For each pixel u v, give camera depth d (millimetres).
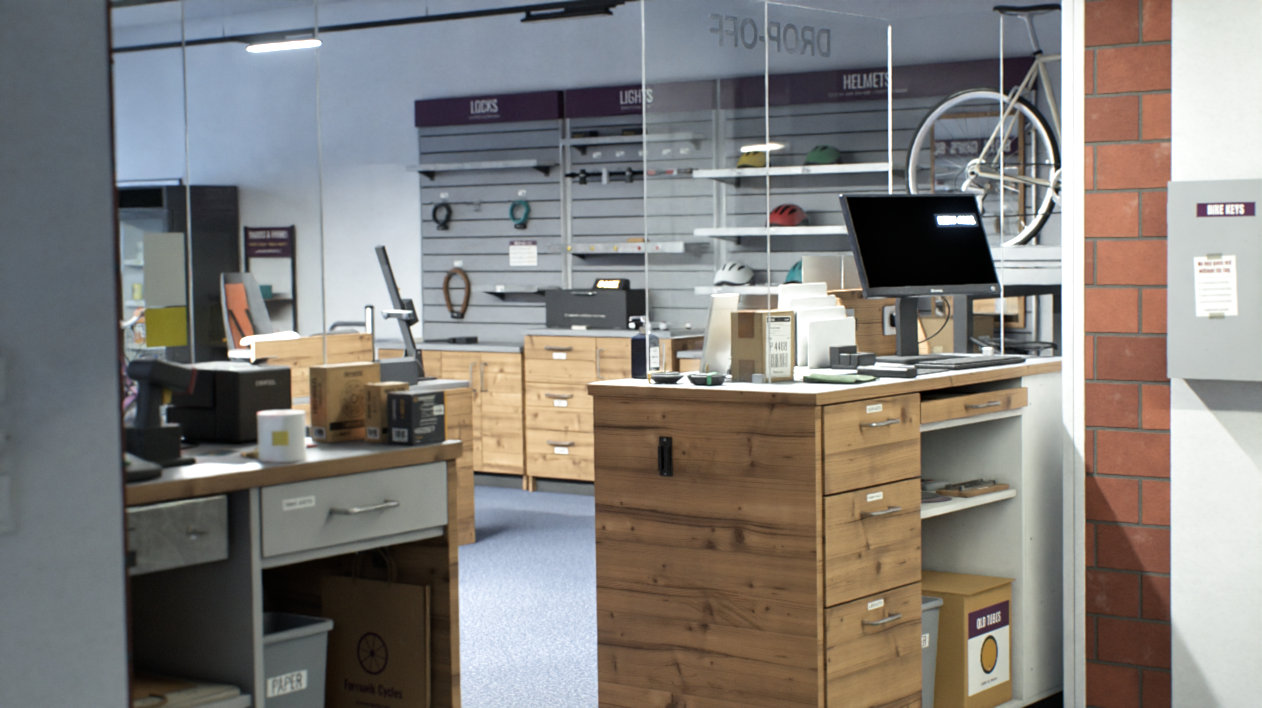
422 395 3627
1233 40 5139
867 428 4849
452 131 11973
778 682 4783
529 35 11620
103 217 2579
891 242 5625
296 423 3382
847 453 4779
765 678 4805
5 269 2466
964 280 5710
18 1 2471
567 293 11178
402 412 3619
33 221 2496
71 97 2536
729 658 4865
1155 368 5316
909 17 10137
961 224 5777
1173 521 5309
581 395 10968
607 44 11286
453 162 11983
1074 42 5397
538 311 11657
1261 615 5183
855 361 5389
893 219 5657
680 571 4937
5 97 2460
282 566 3939
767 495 4771
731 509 4835
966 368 5358
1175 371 5195
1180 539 5300
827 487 4712
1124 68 5319
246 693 3328
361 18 12412
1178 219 5167
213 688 3308
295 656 3507
